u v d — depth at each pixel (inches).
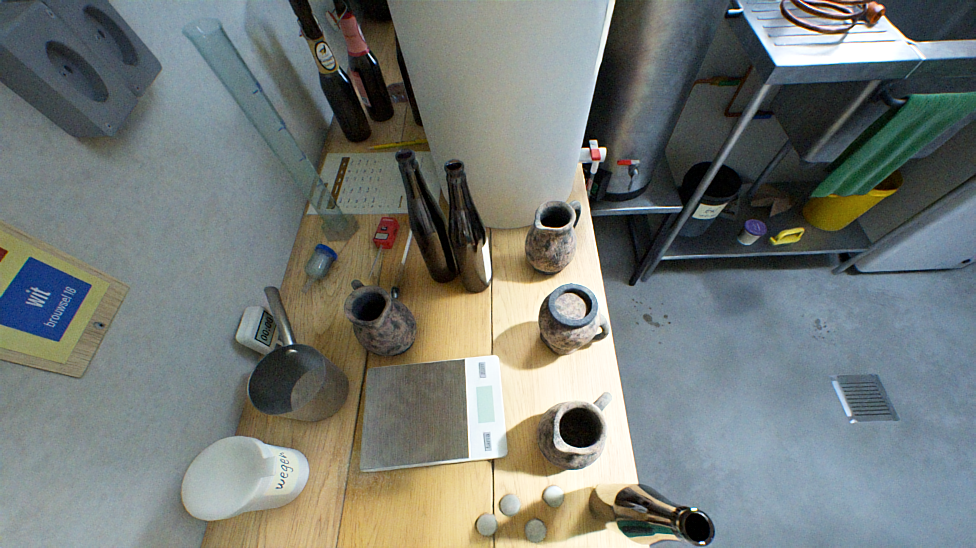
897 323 57.23
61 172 11.00
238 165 18.31
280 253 21.43
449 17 12.34
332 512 15.68
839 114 36.17
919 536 44.17
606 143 37.81
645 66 30.15
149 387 13.43
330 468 16.50
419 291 20.76
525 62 13.50
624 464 16.29
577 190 24.12
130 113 13.10
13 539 9.67
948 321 57.19
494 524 15.10
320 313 20.24
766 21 31.83
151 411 13.47
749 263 63.11
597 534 15.07
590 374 18.26
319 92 26.68
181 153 15.11
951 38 38.27
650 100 32.60
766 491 46.80
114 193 12.47
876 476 47.31
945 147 47.39
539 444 15.09
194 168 15.71
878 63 28.91
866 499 46.12
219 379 16.64
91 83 11.21
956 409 50.97
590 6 12.88
